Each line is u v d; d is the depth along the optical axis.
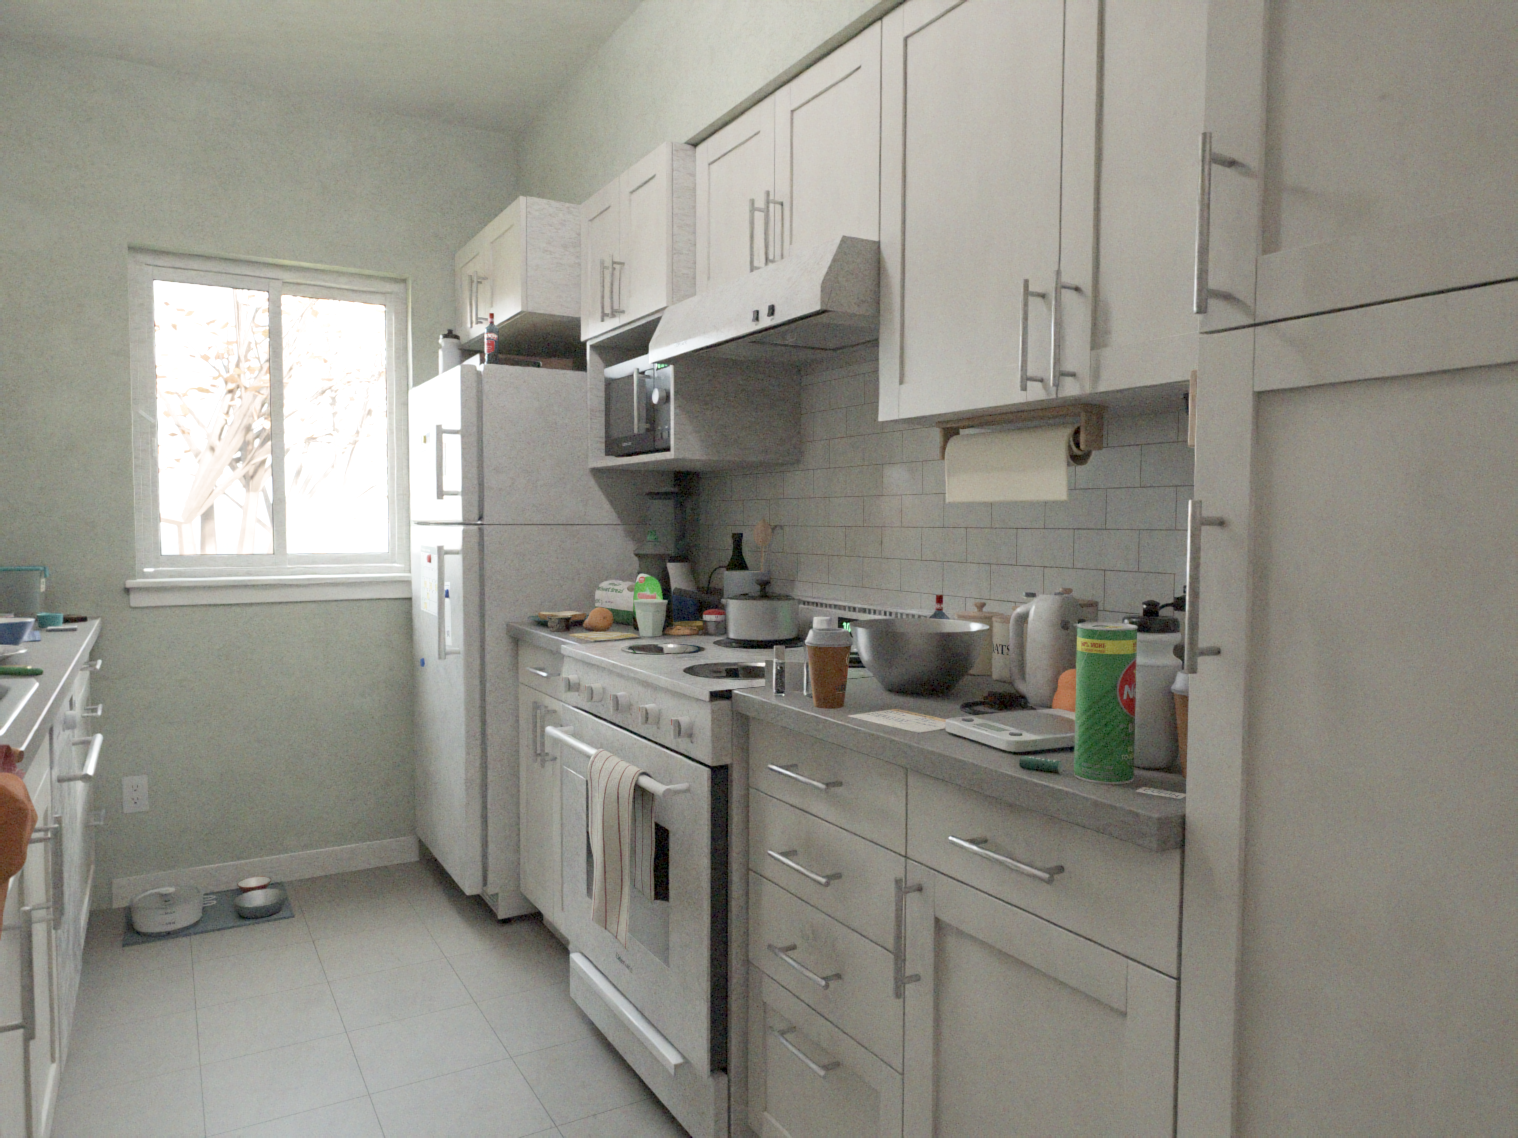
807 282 1.924
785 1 2.139
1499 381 0.806
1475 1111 0.833
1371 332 0.882
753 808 1.831
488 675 2.996
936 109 1.795
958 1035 1.380
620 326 2.831
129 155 3.134
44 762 1.902
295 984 2.681
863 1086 1.572
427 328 3.598
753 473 2.996
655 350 2.497
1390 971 0.889
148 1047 2.358
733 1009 1.856
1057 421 1.914
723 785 1.839
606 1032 2.299
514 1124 2.063
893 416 1.907
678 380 2.580
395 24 2.881
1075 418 1.858
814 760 1.655
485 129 3.653
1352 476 0.907
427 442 3.285
